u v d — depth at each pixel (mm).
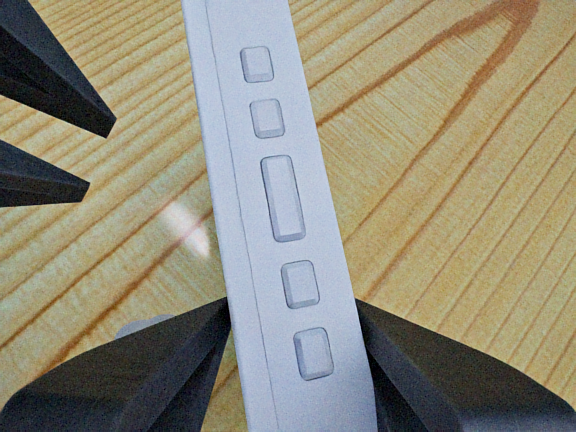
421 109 314
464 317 255
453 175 295
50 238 239
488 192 293
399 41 339
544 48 361
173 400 110
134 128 274
